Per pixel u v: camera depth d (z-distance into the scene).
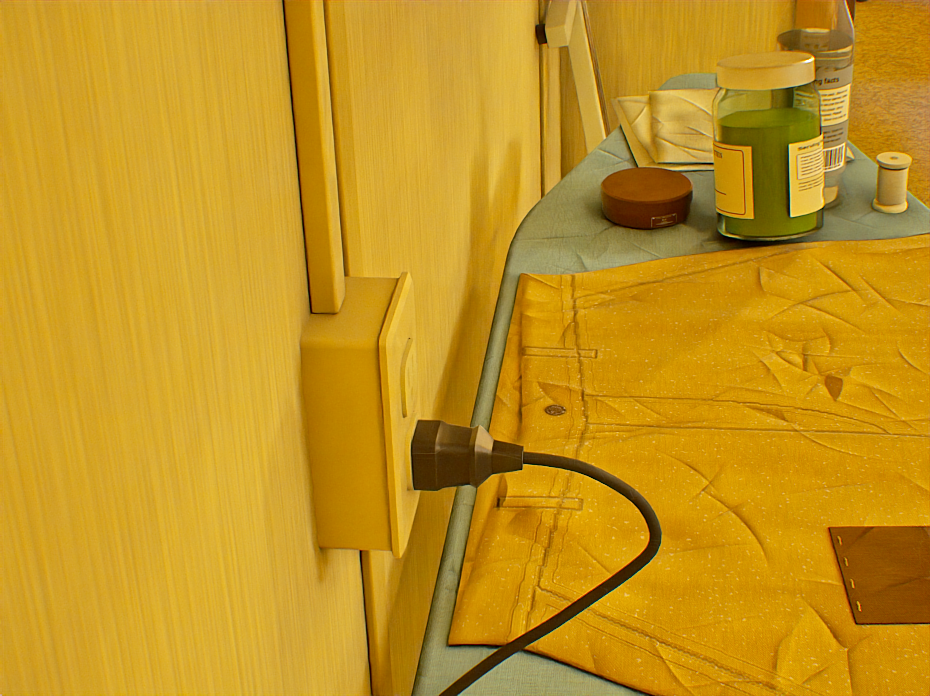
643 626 0.882
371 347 0.707
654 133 1.509
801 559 0.931
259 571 0.648
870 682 0.836
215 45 0.565
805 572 0.920
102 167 0.455
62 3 0.422
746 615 0.887
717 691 0.835
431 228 1.104
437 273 1.139
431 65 1.085
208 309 0.565
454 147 1.214
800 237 1.317
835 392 1.092
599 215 1.367
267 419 0.654
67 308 0.431
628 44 2.371
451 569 0.940
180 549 0.539
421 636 1.106
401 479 0.742
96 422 0.455
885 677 0.839
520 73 1.745
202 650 0.568
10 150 0.391
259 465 0.643
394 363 0.714
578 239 1.327
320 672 0.772
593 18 2.359
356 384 0.716
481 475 0.759
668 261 1.279
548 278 1.257
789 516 0.968
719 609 0.892
